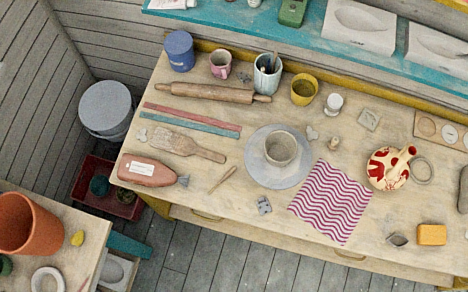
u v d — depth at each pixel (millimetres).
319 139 1346
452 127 1341
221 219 1347
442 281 1779
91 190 2140
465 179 1231
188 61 1397
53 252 1232
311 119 1374
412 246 1204
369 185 1284
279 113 1384
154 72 1455
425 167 1301
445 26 962
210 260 2057
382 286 1976
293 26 976
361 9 961
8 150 1460
